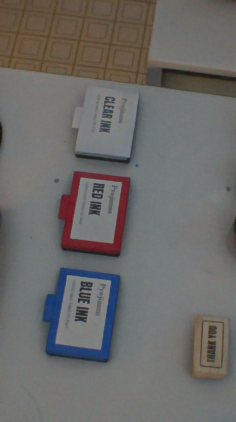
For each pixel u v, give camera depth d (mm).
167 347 895
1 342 894
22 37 2066
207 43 1071
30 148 1012
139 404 865
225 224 968
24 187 986
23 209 972
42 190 984
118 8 2118
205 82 1120
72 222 946
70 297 902
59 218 950
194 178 997
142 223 967
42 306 915
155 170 1001
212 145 1020
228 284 932
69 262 941
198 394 871
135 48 2057
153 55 1060
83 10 2113
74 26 2086
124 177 975
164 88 1060
